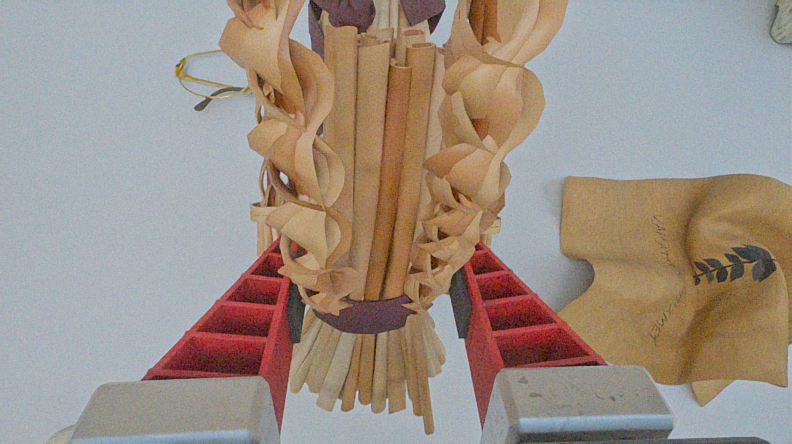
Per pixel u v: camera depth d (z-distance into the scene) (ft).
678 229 1.207
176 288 1.078
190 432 0.224
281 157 0.236
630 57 1.346
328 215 0.273
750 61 1.374
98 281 1.069
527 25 0.204
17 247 1.074
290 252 0.298
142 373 1.026
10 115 1.154
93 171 1.134
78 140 1.151
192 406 0.235
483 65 0.207
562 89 1.300
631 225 1.202
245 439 0.225
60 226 1.094
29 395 0.998
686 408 1.100
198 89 1.212
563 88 1.302
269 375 0.270
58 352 1.024
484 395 0.302
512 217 1.190
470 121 0.223
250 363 0.299
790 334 1.111
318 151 0.247
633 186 1.227
